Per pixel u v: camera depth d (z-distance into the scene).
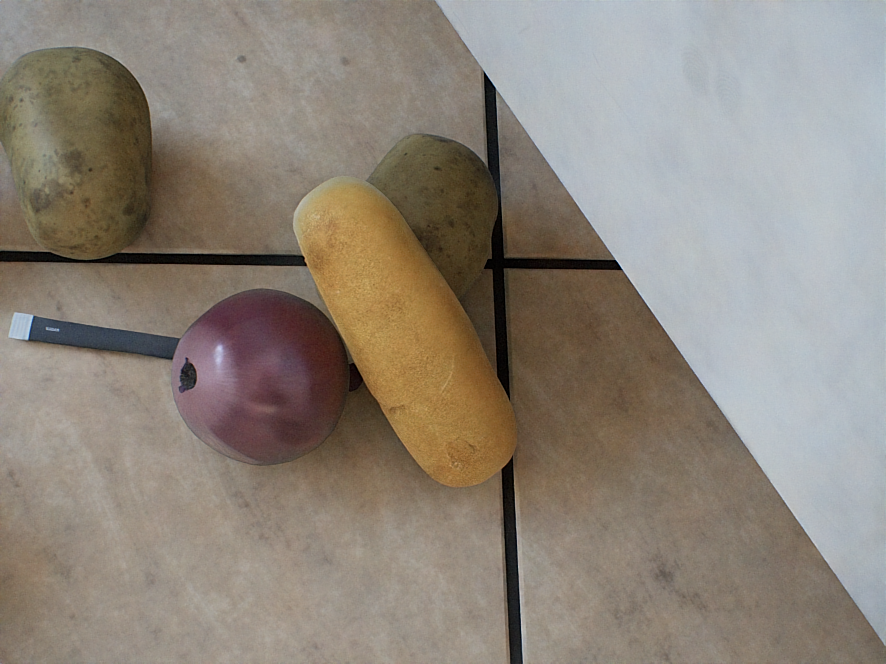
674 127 0.428
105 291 0.669
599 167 0.484
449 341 0.593
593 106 0.468
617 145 0.466
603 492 0.650
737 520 0.651
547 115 0.502
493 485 0.647
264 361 0.583
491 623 0.621
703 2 0.384
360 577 0.624
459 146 0.647
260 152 0.708
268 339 0.586
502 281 0.693
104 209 0.625
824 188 0.373
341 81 0.730
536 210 0.708
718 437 0.667
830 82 0.351
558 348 0.678
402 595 0.622
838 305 0.392
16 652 0.598
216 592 0.616
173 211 0.690
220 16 0.739
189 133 0.709
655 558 0.640
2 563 0.612
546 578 0.632
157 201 0.691
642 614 0.629
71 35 0.726
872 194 0.356
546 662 0.616
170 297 0.671
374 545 0.630
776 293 0.418
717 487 0.657
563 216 0.708
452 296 0.601
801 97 0.364
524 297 0.688
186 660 0.603
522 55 0.499
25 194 0.624
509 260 0.698
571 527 0.642
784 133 0.378
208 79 0.723
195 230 0.687
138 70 0.721
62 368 0.651
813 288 0.399
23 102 0.628
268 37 0.737
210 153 0.705
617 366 0.677
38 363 0.651
